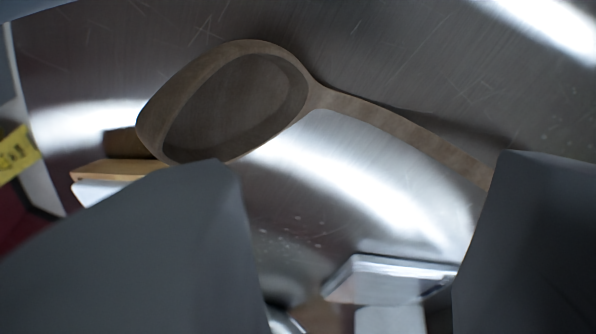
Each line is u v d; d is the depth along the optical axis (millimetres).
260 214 265
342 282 317
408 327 384
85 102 186
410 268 298
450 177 211
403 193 228
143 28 144
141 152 220
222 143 152
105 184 188
